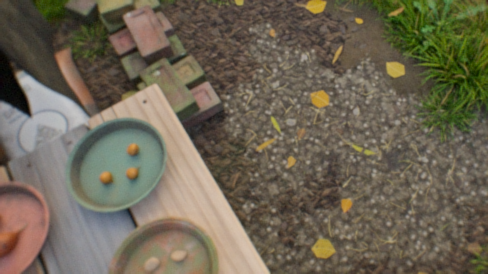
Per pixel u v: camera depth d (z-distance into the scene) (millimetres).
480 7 1712
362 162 1467
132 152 626
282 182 1429
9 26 901
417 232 1358
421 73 1644
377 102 1580
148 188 615
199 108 1475
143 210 606
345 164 1463
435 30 1708
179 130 664
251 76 1624
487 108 1576
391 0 1729
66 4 1694
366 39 1717
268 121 1535
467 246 1337
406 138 1513
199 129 1515
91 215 598
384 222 1371
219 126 1523
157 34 1558
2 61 949
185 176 631
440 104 1578
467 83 1619
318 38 1714
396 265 1308
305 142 1499
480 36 1722
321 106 1566
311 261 1311
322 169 1453
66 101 1412
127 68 1557
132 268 560
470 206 1401
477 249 1334
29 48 912
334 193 1414
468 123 1523
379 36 1725
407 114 1558
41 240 577
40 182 619
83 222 593
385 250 1328
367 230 1358
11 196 605
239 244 586
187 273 559
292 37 1714
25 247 573
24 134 1346
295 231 1353
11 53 795
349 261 1313
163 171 609
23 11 1077
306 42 1704
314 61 1661
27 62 855
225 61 1654
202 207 610
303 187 1422
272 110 1556
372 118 1548
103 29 1693
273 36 1715
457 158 1478
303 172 1446
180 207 609
